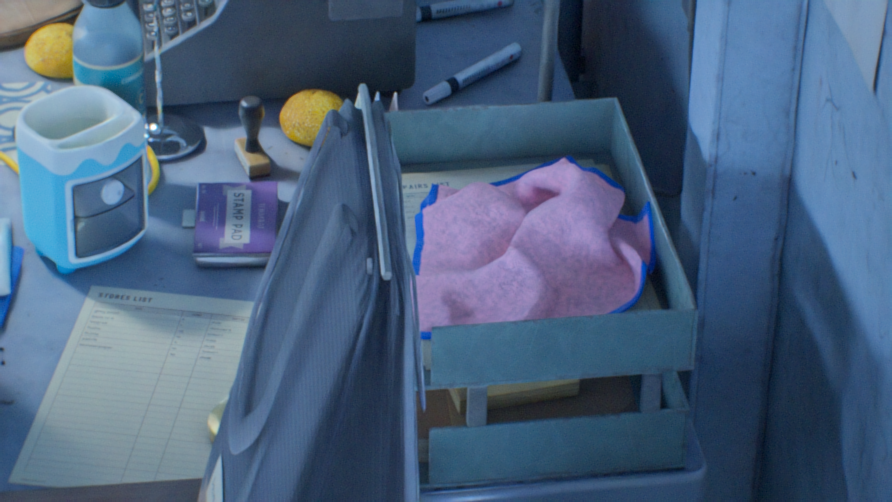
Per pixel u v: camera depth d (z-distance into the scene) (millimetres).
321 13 2488
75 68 2327
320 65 2517
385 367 1547
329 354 1553
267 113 2528
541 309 2051
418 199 2210
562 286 2088
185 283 2274
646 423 2042
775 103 2182
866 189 1998
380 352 1545
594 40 3074
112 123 2248
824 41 2092
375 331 1542
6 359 2170
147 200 2298
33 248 2314
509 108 2252
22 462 2051
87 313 2228
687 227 2292
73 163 2206
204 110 2529
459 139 2260
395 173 1674
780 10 2136
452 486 2043
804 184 2176
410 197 2212
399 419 1562
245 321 2225
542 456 2042
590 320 1982
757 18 2136
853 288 2048
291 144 2479
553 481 2053
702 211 2230
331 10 2437
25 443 2072
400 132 2246
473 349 1978
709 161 2201
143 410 2114
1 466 2048
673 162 2678
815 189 2143
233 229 2318
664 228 2091
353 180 1607
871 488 2028
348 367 1535
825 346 2139
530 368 1996
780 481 2310
